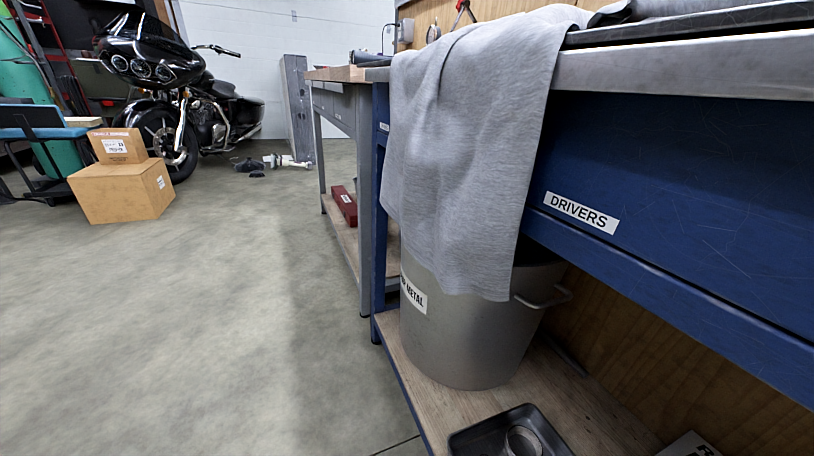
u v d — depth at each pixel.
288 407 0.837
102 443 0.732
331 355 1.003
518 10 0.880
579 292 0.818
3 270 1.316
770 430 0.506
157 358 0.956
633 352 0.703
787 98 0.111
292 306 1.208
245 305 1.198
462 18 1.130
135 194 1.750
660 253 0.184
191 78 2.065
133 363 0.935
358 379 0.927
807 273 0.132
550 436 0.628
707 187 0.160
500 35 0.241
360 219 0.946
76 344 0.988
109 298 1.193
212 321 1.111
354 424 0.805
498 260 0.291
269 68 3.987
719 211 0.156
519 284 0.548
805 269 0.132
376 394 0.886
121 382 0.877
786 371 0.142
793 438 0.483
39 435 0.740
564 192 0.242
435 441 0.633
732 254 0.154
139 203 1.779
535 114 0.214
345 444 0.759
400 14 1.628
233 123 3.591
